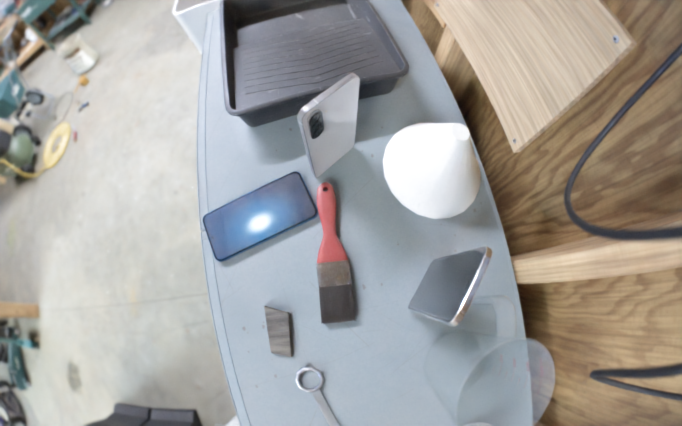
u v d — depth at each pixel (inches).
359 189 15.79
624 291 9.08
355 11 18.92
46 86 66.12
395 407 12.85
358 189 15.79
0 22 41.06
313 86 15.11
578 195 12.18
